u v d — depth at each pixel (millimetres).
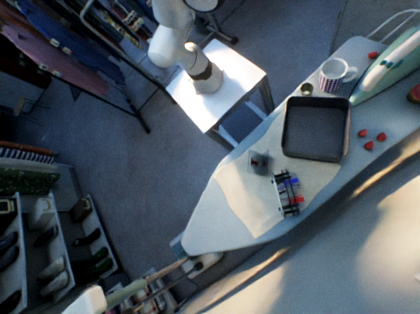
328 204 1005
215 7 354
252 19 1915
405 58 522
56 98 3735
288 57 1653
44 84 4038
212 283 1503
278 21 1770
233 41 1908
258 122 1413
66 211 2214
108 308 438
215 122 873
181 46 626
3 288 1357
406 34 539
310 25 1614
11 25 1202
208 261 1413
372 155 566
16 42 1077
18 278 1302
